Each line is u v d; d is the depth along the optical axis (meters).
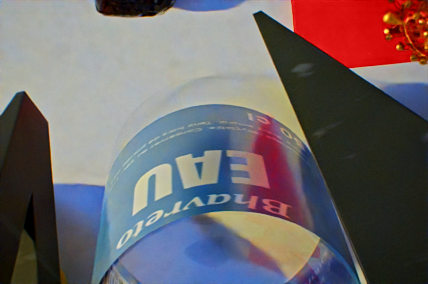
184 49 0.332
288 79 0.154
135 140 0.301
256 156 0.267
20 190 0.166
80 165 0.344
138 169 0.276
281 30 0.165
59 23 0.328
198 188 0.246
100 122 0.339
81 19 0.328
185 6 0.327
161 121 0.300
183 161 0.264
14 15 0.327
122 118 0.339
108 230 0.260
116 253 0.238
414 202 0.125
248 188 0.245
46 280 0.169
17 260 0.168
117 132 0.341
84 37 0.330
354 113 0.142
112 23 0.328
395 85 0.338
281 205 0.241
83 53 0.331
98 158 0.343
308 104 0.148
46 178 0.179
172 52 0.332
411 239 0.120
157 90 0.336
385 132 0.137
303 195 0.255
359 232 0.124
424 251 0.118
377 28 0.328
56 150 0.342
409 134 0.135
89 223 0.351
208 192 0.243
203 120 0.290
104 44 0.331
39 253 0.168
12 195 0.163
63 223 0.351
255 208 0.235
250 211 0.232
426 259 0.117
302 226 0.234
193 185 0.248
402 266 0.118
